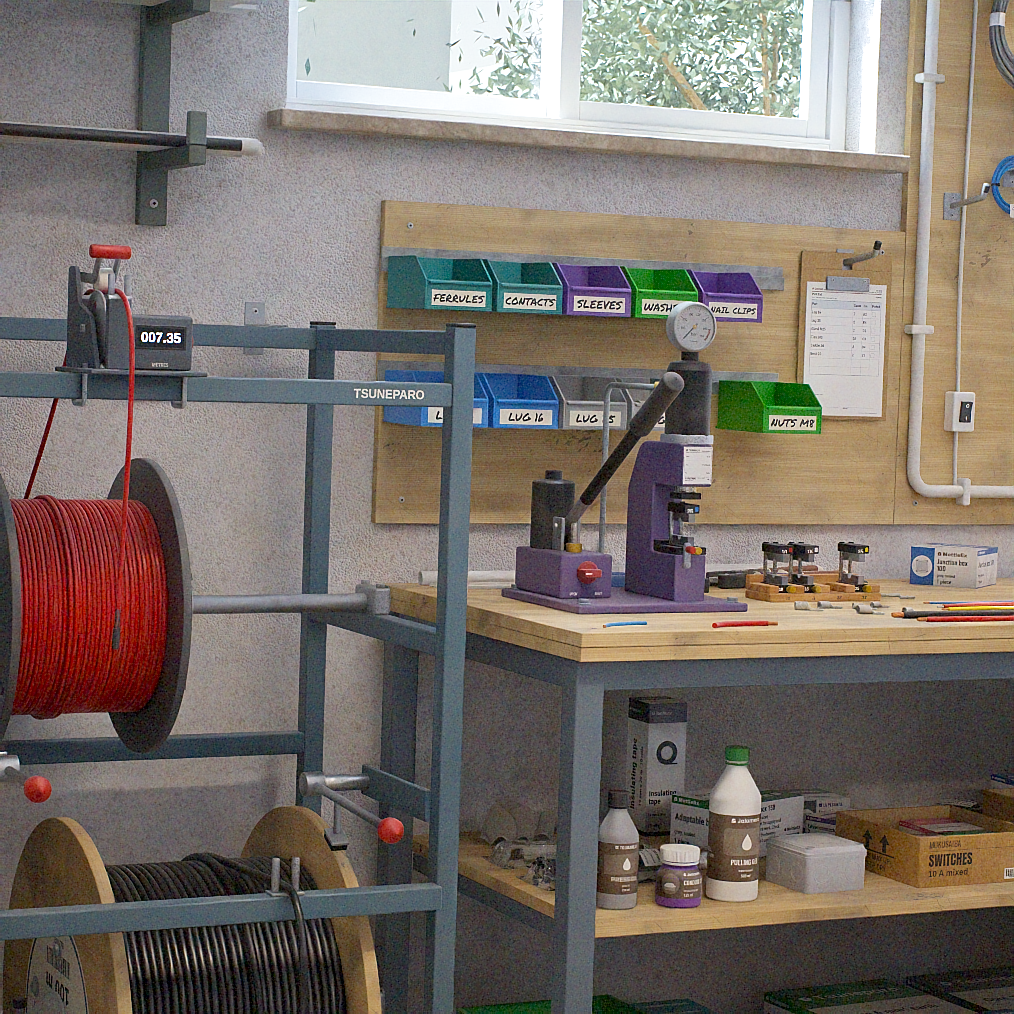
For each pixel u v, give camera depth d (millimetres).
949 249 4137
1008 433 4212
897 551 4154
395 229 3715
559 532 3497
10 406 3505
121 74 3541
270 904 3086
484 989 3882
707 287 3931
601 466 3592
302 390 3080
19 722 3541
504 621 3340
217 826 3678
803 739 4101
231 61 3609
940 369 4145
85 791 3589
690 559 3472
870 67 4094
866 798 4161
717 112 4063
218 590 3654
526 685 3878
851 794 4148
